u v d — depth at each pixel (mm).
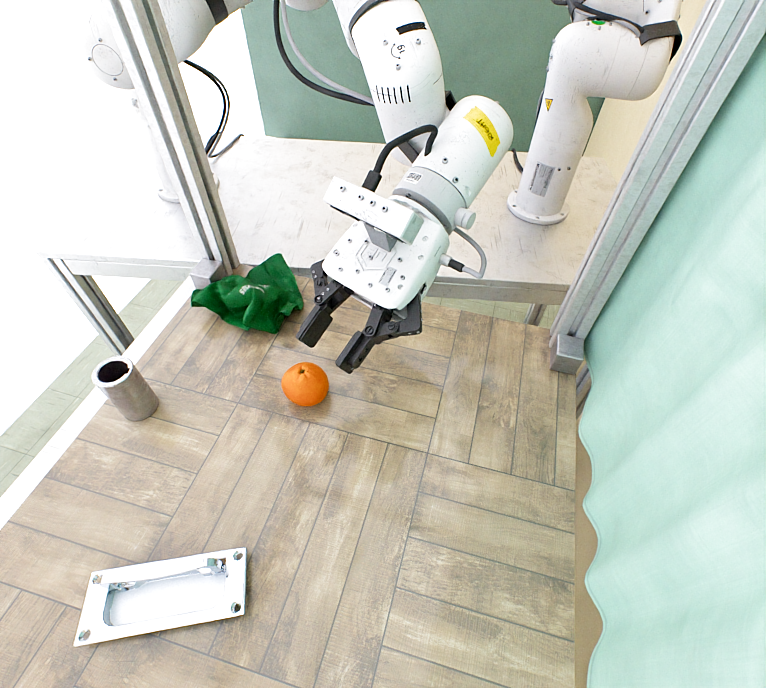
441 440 540
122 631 394
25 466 1366
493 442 540
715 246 334
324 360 612
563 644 409
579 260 786
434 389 587
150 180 914
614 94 678
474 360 620
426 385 591
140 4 436
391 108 429
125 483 494
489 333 653
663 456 359
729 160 368
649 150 404
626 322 520
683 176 427
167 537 459
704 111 370
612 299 555
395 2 421
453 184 423
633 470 397
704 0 1112
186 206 614
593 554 954
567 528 476
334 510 482
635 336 457
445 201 422
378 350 626
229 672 389
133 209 847
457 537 468
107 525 465
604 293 538
